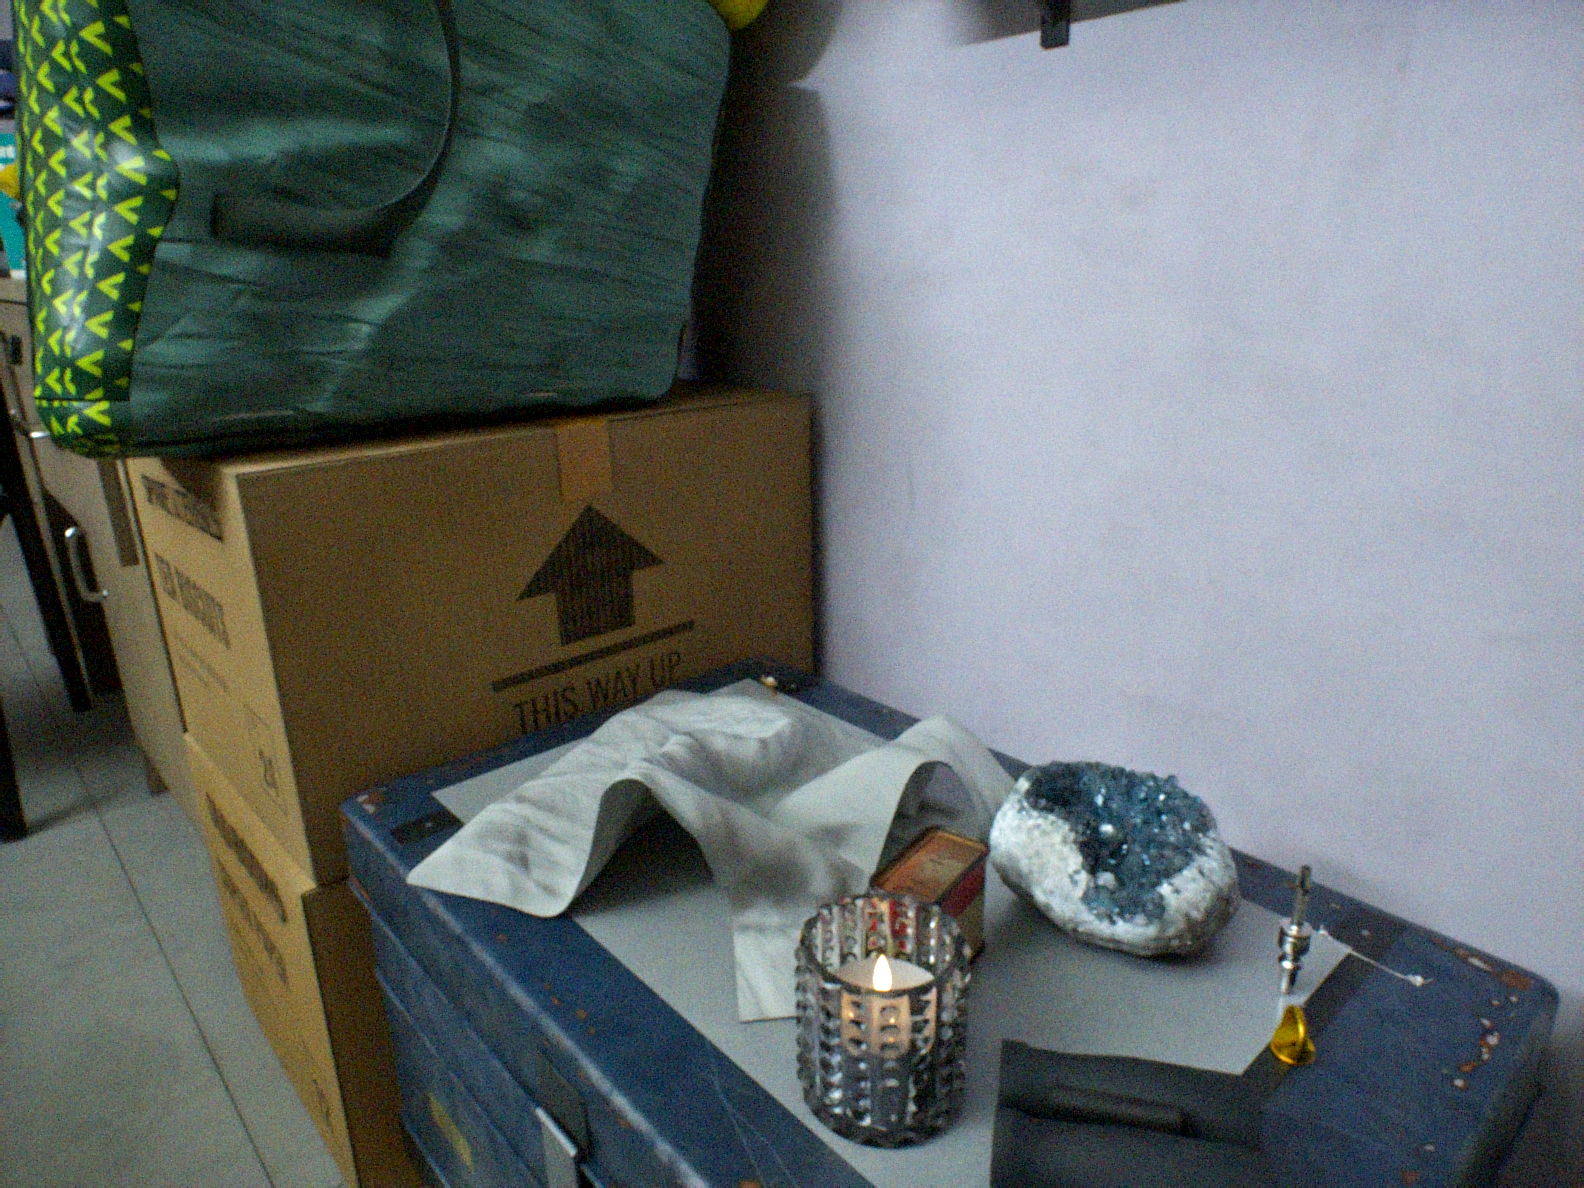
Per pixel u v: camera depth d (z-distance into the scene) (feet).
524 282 2.491
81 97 1.971
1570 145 1.754
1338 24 1.973
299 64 2.113
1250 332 2.230
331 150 2.160
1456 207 1.897
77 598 6.096
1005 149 2.584
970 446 2.883
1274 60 2.072
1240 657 2.417
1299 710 2.338
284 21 2.082
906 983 1.524
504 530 2.593
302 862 2.499
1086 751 2.818
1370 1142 1.426
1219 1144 1.290
